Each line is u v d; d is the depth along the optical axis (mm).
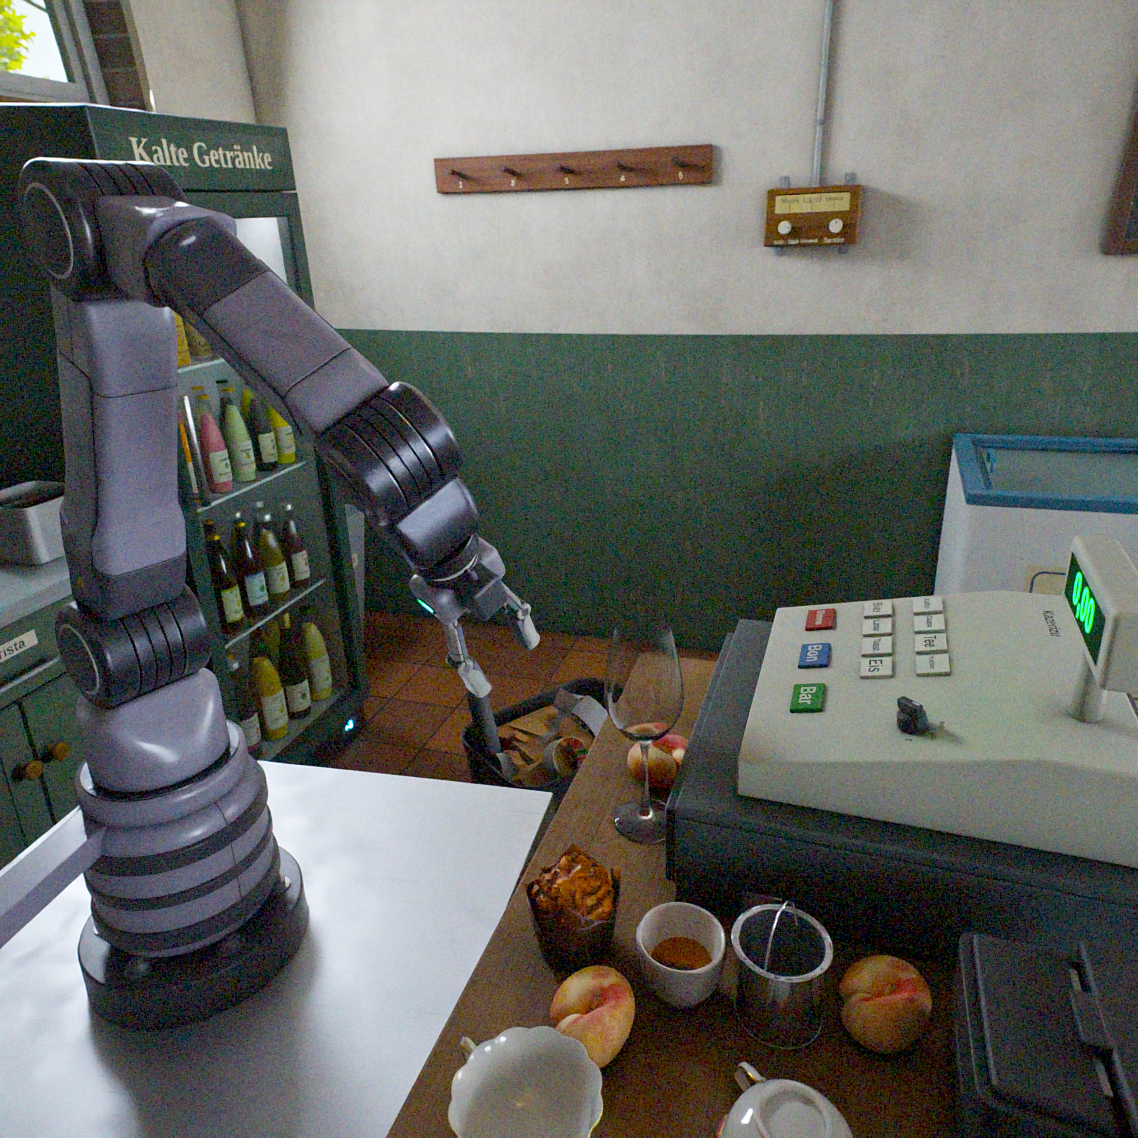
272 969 885
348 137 2994
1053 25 2329
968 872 741
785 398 2843
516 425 3171
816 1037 716
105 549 709
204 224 538
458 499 514
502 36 2734
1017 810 740
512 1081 672
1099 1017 592
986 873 736
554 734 1925
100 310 613
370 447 466
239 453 2309
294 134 3049
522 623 635
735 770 858
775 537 3018
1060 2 2312
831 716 846
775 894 810
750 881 813
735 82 2581
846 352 2739
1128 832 718
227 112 2946
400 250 3076
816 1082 686
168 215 533
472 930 932
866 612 1027
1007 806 742
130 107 2694
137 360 641
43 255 592
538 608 3420
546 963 795
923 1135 651
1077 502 2116
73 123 1734
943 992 757
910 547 2891
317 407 483
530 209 2887
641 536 3173
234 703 2230
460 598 561
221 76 2913
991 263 2543
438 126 2888
